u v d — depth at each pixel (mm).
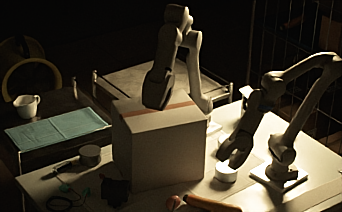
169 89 2348
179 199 2454
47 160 2777
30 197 2509
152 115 2503
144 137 2430
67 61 5345
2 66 4580
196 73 2710
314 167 2706
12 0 6351
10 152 2740
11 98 4544
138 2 6387
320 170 2690
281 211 2470
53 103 3070
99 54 5461
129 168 2502
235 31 5897
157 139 2455
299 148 2816
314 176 2655
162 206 2476
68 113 3000
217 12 6236
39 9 6190
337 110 3999
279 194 2554
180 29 2370
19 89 4579
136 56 5450
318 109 3511
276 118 3010
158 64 2328
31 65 4508
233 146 2417
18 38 4598
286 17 3770
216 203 2429
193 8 6300
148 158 2480
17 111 2943
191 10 6254
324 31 3401
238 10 6287
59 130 2882
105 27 5898
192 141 2518
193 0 6463
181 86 3232
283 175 2599
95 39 5692
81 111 3016
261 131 2918
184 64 3422
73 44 5602
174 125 2455
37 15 6077
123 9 6239
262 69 5315
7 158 2839
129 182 2436
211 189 2568
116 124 2565
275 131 2921
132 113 2509
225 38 5773
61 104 3064
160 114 2510
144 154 2465
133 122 2462
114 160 2678
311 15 3802
